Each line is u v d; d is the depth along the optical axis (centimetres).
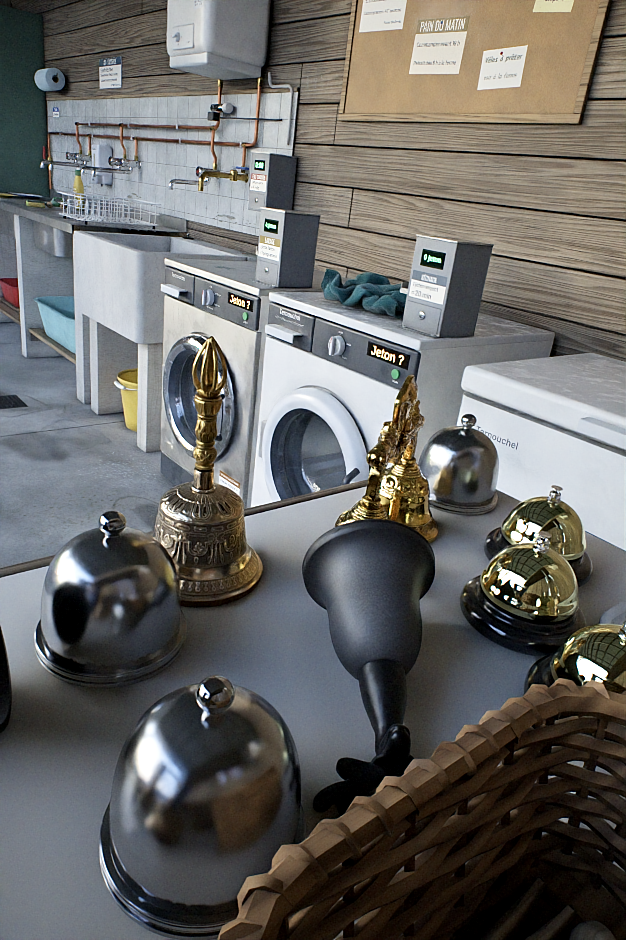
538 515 49.2
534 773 25.9
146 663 35.3
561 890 26.5
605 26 164.7
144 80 345.0
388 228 231.6
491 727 23.5
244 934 16.0
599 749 25.9
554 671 35.8
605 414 116.8
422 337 152.9
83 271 293.3
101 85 382.9
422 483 53.0
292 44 253.8
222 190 304.7
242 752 23.7
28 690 33.8
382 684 33.0
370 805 19.7
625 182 167.6
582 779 26.2
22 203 416.9
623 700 25.7
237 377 210.5
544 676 37.1
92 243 280.0
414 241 223.5
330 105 243.5
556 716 25.6
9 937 23.1
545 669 37.7
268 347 194.7
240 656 38.2
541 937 23.1
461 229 208.1
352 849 18.9
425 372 153.9
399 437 47.3
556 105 176.6
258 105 270.8
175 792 22.7
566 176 179.1
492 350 167.7
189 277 222.5
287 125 262.2
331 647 39.9
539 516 49.1
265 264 201.1
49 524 222.3
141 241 313.3
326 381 176.8
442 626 43.3
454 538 55.1
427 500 53.4
